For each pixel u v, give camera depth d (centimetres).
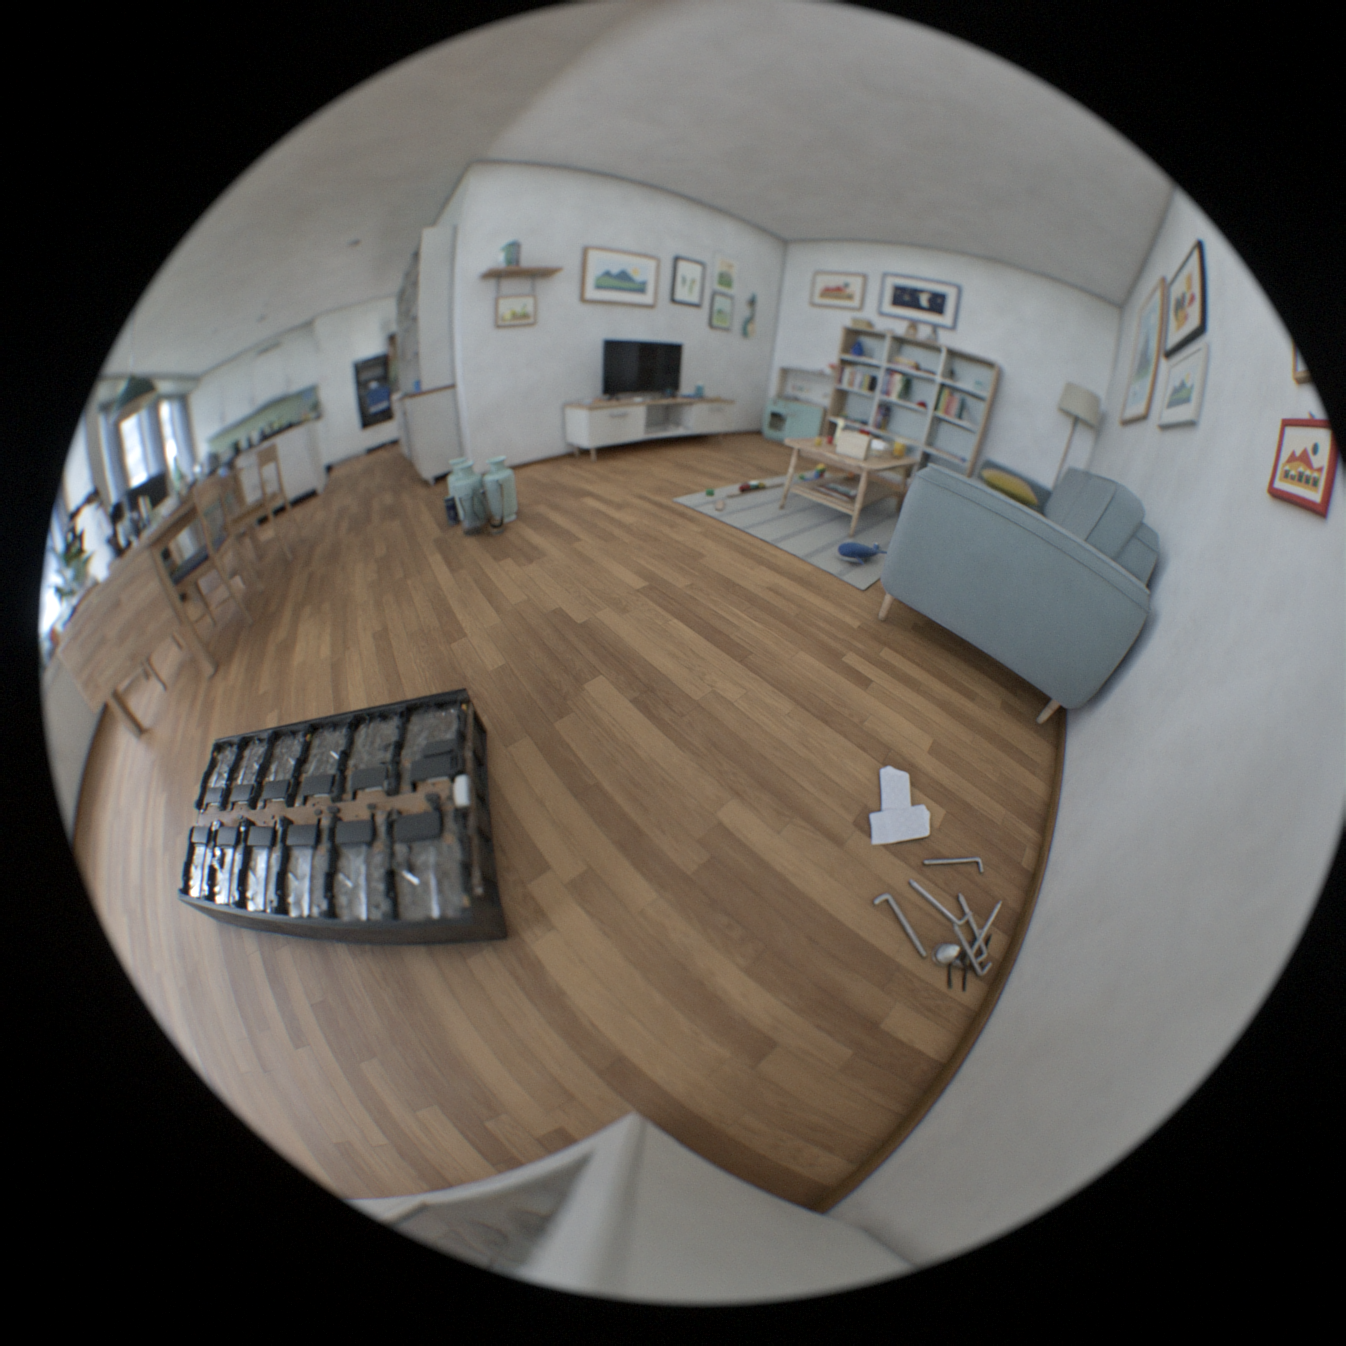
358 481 272.7
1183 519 45.5
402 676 93.8
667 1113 28.7
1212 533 30.6
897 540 109.3
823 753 89.3
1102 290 83.6
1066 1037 15.5
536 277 167.2
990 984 42.5
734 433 400.3
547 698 95.0
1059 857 55.3
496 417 220.5
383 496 223.1
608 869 64.4
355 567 140.1
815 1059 37.1
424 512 191.0
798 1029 42.1
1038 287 134.1
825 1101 29.8
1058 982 27.1
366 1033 24.5
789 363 356.5
